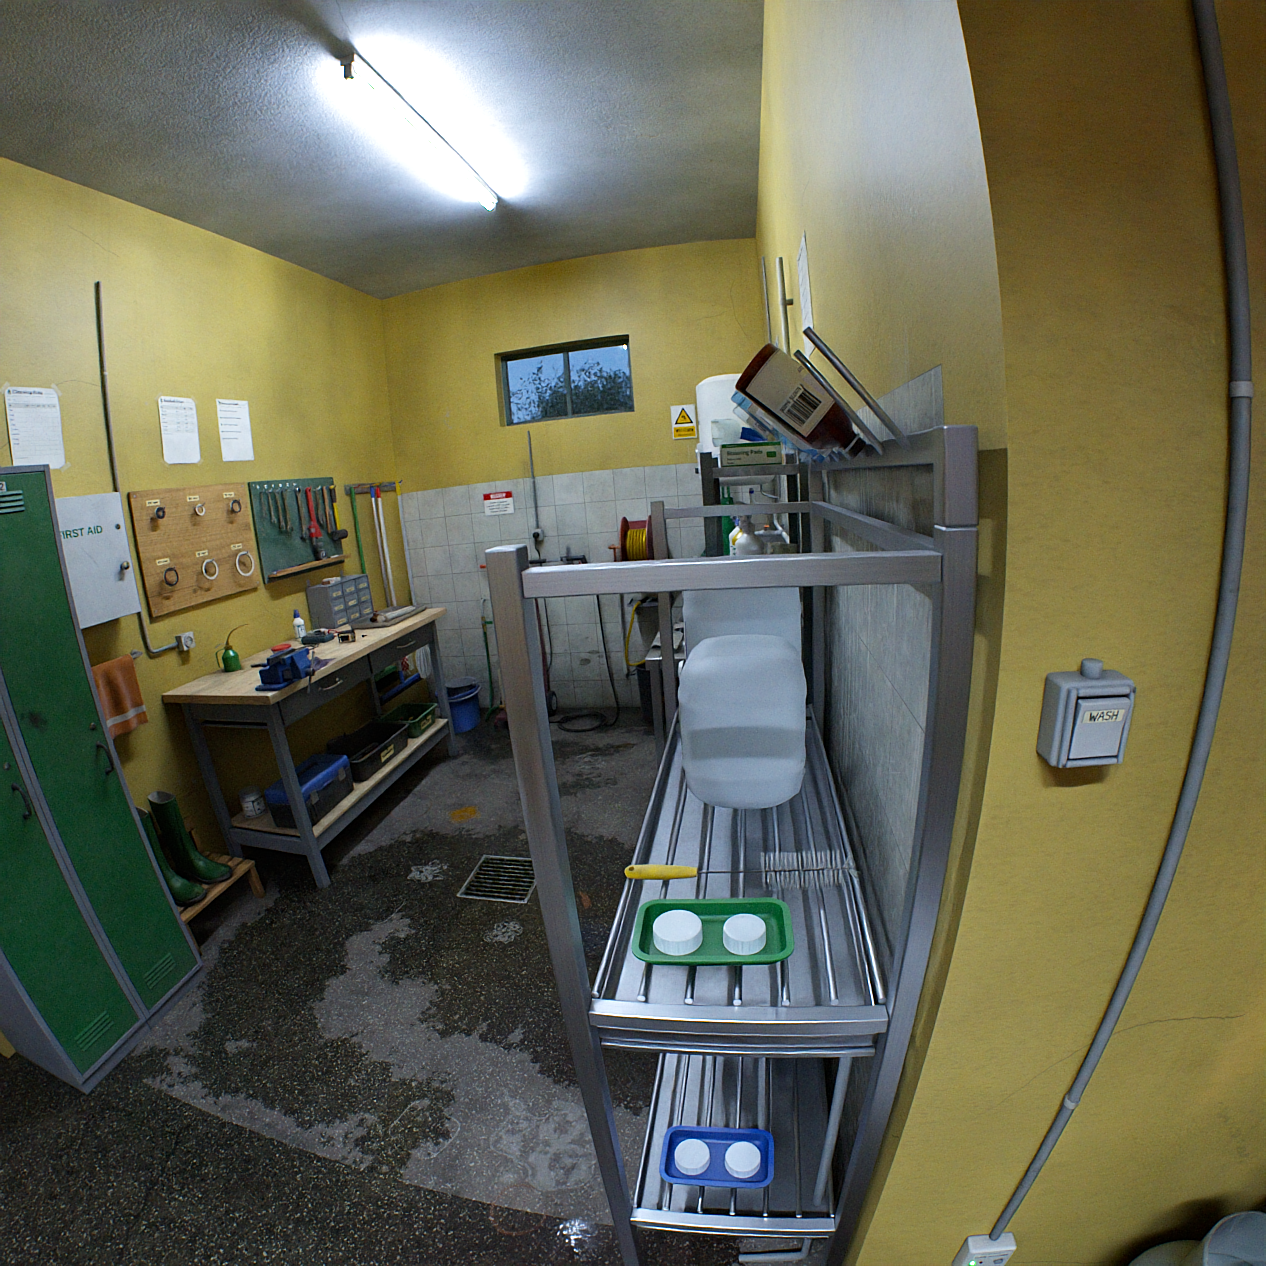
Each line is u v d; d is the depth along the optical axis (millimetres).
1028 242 350
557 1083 1414
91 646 1795
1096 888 478
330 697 2446
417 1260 922
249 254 2443
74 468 1692
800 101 1029
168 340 2054
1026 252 353
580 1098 1365
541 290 3518
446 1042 1553
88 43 931
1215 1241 478
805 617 1511
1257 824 432
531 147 2065
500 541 4020
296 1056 1457
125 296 1801
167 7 922
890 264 631
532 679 531
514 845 2611
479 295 3580
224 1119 1209
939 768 492
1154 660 416
